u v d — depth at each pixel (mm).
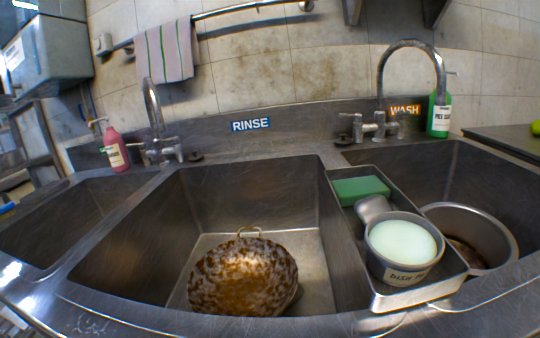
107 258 315
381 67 546
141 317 170
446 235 505
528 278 113
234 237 727
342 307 353
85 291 194
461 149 538
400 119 619
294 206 687
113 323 158
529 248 269
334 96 694
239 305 453
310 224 714
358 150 598
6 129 1254
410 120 672
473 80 601
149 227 469
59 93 701
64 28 495
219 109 738
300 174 640
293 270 477
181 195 661
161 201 542
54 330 131
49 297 172
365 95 682
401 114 596
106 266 307
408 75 636
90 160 835
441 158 584
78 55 585
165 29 560
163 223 534
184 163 706
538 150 324
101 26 614
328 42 623
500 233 330
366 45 613
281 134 731
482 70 578
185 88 713
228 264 568
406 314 143
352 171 400
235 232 749
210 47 652
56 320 143
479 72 584
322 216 624
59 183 630
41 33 407
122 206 435
